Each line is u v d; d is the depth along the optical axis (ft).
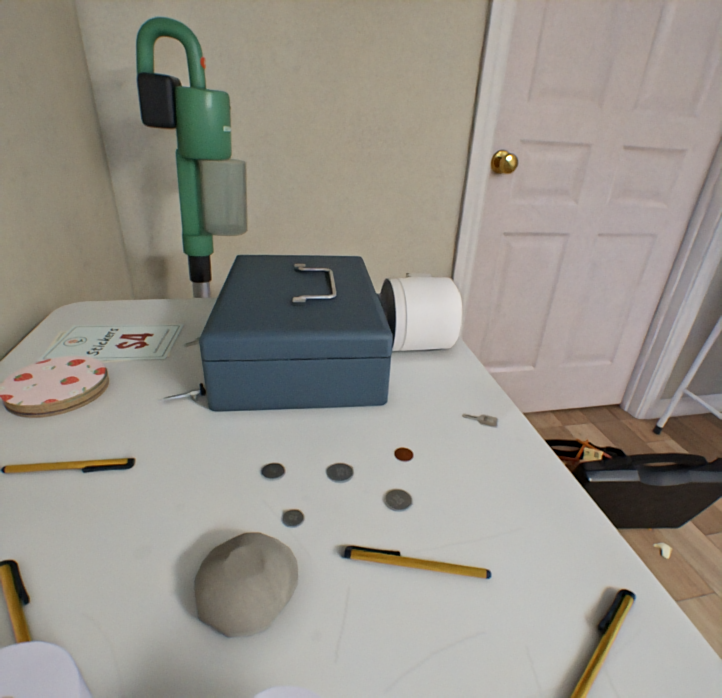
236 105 3.232
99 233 3.027
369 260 4.008
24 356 1.814
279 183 3.546
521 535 1.162
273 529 1.140
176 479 1.272
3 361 1.772
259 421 1.526
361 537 1.132
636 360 5.676
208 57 3.063
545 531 1.177
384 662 0.874
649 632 0.951
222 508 1.190
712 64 4.088
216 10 2.950
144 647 0.875
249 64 3.130
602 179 4.392
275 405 1.572
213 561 0.957
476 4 3.233
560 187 4.350
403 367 1.900
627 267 4.967
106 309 2.255
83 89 2.867
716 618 3.433
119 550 1.061
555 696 0.835
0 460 1.297
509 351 5.188
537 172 4.230
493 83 3.485
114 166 3.257
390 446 1.448
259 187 3.530
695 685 0.859
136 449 1.371
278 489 1.260
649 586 1.048
